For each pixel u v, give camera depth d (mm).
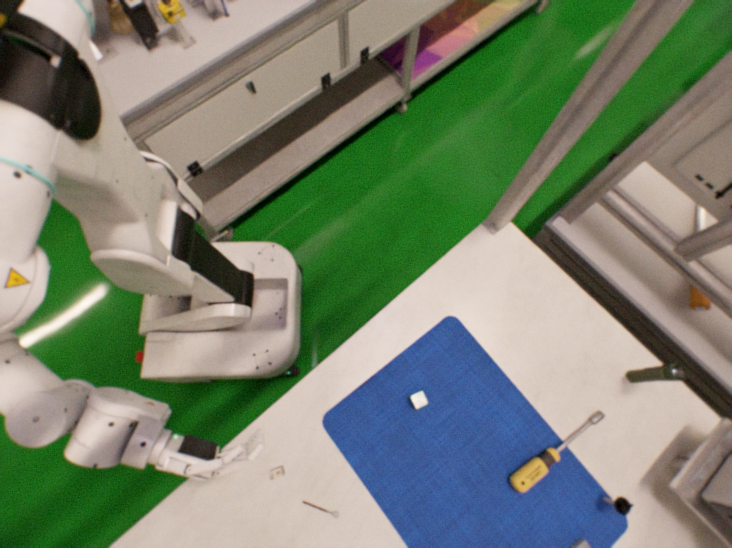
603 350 808
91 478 1599
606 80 480
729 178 738
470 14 2143
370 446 739
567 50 2351
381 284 1881
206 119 1260
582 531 708
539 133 2167
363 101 1950
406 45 1755
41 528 1542
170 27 1153
